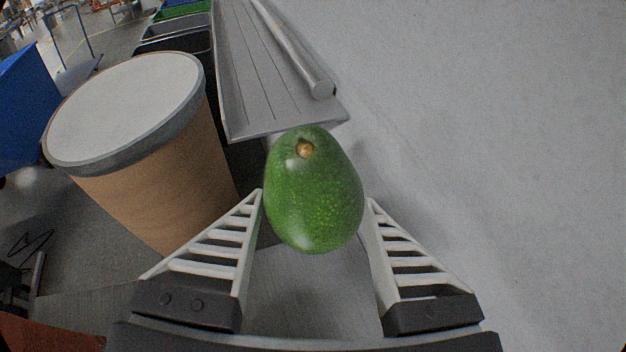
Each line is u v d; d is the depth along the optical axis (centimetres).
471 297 8.3
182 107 54.9
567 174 8.2
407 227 23.6
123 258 109.0
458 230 16.7
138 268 107.3
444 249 18.7
